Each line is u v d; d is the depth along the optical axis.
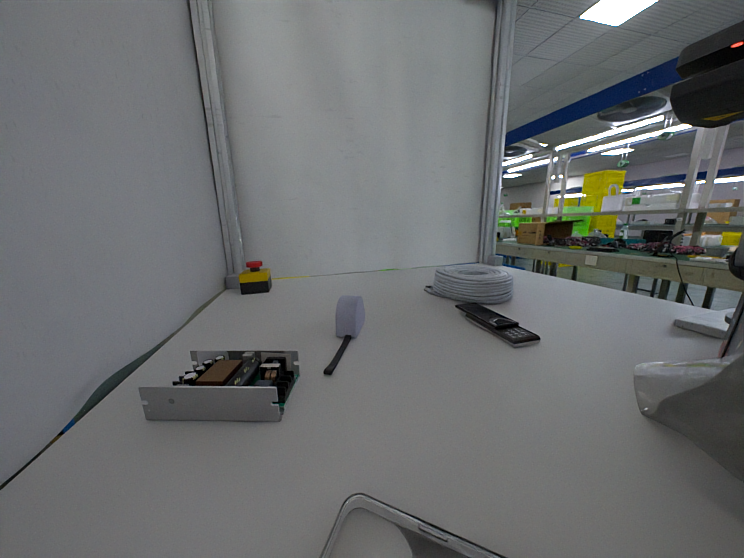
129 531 0.140
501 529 0.137
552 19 2.540
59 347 0.221
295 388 0.257
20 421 0.181
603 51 3.059
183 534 0.138
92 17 0.287
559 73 3.505
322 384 0.263
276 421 0.214
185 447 0.193
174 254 0.424
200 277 0.539
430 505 0.149
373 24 0.711
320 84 0.701
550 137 6.340
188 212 0.505
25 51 0.221
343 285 0.671
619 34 2.778
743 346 0.242
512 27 0.766
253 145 0.694
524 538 0.133
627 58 3.210
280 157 0.718
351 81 0.728
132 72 0.347
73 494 0.161
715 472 0.163
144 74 0.377
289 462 0.178
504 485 0.159
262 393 0.208
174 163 0.462
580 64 3.307
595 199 5.084
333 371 0.286
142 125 0.361
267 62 0.665
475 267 0.592
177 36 0.515
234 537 0.136
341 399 0.240
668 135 1.941
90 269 0.272
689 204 1.971
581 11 2.450
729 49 0.196
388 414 0.220
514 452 0.181
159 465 0.179
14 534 0.140
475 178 0.899
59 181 0.244
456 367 0.287
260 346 0.349
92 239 0.275
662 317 0.409
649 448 0.181
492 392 0.244
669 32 2.768
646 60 3.260
